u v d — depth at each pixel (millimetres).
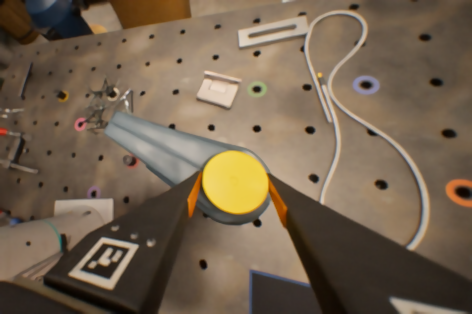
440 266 51
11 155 587
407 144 319
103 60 597
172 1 1133
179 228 88
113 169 483
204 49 491
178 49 517
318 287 57
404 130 325
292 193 101
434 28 349
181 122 458
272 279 326
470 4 342
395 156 319
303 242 68
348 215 319
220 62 467
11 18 1957
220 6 1524
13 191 571
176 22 544
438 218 286
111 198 463
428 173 302
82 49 642
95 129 535
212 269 359
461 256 269
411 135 320
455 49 332
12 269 249
